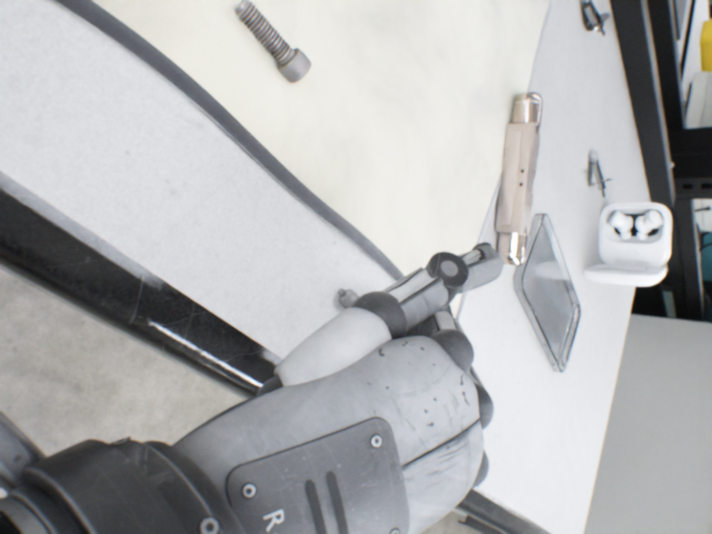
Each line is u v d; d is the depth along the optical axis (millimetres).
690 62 1061
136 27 149
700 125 978
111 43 146
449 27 288
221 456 108
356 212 232
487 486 374
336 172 221
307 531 108
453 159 301
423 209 279
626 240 557
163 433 1005
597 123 537
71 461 89
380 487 116
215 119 173
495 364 370
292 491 107
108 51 146
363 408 119
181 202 167
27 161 132
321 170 214
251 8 174
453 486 130
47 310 828
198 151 171
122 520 79
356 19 226
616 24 567
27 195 132
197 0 164
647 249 535
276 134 193
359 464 114
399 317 147
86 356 881
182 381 1032
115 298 154
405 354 131
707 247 1338
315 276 219
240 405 121
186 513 87
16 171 130
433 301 156
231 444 110
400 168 260
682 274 1165
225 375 189
